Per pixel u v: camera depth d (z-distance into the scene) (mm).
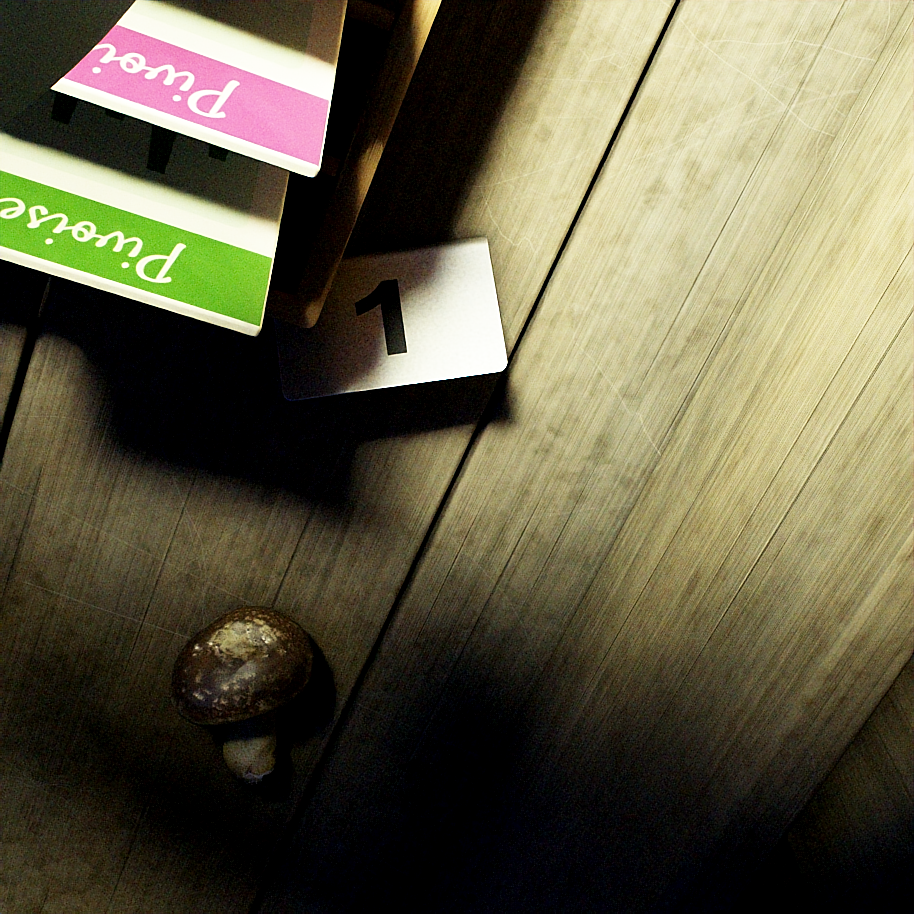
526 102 330
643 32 324
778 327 339
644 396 374
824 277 324
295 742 427
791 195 348
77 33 62
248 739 404
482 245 342
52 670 404
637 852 332
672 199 346
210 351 356
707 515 346
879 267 303
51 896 452
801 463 311
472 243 342
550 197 343
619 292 358
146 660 406
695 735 322
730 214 349
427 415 372
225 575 392
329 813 443
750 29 326
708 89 332
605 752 363
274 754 411
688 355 369
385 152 333
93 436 366
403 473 380
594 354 366
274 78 230
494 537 394
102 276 229
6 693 407
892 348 290
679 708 333
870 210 313
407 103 328
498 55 324
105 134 247
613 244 351
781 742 293
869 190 316
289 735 425
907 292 290
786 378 328
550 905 369
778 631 301
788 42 328
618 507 392
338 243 278
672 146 339
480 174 338
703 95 333
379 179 337
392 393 367
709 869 310
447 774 439
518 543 396
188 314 234
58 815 434
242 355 358
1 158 235
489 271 340
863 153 323
